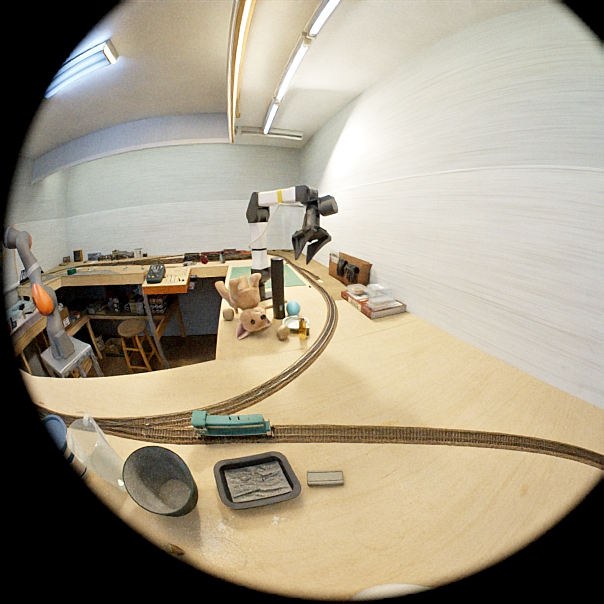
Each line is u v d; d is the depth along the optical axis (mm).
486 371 455
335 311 868
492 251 537
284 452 257
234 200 2142
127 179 1457
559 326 330
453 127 616
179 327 2048
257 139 1957
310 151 2020
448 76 561
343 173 1407
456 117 592
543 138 334
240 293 615
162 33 268
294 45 640
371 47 658
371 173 1116
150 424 205
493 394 362
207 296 2197
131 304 1382
